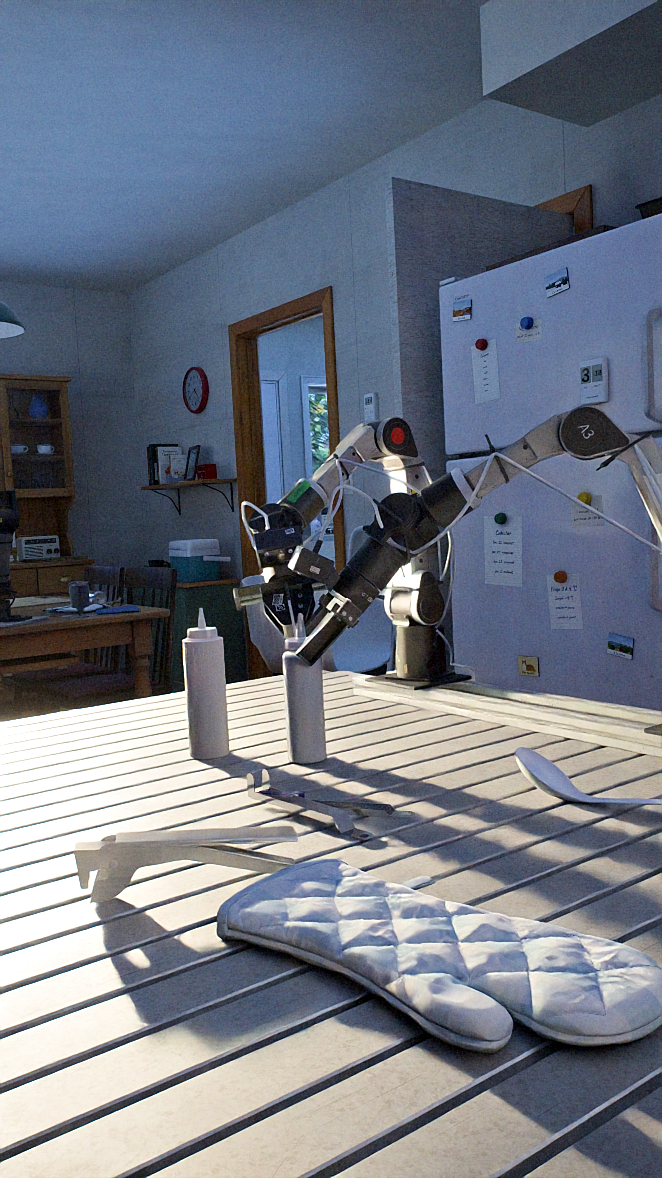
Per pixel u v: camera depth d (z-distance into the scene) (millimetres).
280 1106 520
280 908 712
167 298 5742
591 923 715
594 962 604
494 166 3514
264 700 1652
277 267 4743
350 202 4225
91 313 6053
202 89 3317
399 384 2826
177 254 5348
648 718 1261
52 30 2872
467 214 2955
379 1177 454
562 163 3261
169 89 3304
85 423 6053
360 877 760
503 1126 487
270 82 3290
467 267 2962
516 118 3409
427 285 2868
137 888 830
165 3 2755
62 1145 490
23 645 3062
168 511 5981
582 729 1261
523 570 2518
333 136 3789
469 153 3611
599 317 2251
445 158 3718
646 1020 551
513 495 2524
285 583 1339
